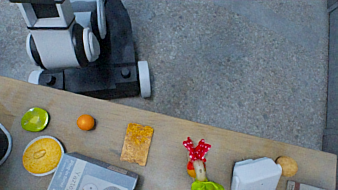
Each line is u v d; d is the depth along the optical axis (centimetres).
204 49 134.1
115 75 102.6
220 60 133.5
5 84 41.5
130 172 39.0
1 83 41.5
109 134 41.5
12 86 41.6
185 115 123.4
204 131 43.6
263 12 145.1
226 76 131.5
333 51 138.9
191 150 34.3
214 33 137.4
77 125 41.3
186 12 138.7
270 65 136.5
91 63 107.0
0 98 40.8
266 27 142.7
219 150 43.1
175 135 42.8
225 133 44.0
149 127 42.1
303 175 43.7
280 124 128.3
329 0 151.3
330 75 136.7
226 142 43.6
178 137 42.8
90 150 40.5
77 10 101.3
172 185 40.6
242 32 139.8
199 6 140.8
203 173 34.8
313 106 133.3
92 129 41.4
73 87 101.2
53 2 53.2
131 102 121.8
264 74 134.6
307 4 150.9
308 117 131.2
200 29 137.0
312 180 43.7
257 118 127.6
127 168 40.5
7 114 40.3
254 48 138.0
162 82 126.4
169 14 137.1
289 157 41.3
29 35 63.0
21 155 39.0
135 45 129.8
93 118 41.9
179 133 43.0
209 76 130.3
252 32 140.6
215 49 134.9
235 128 124.8
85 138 40.9
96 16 95.2
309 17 148.5
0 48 120.8
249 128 125.7
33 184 38.1
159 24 134.7
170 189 40.4
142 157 40.7
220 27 138.9
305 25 146.6
